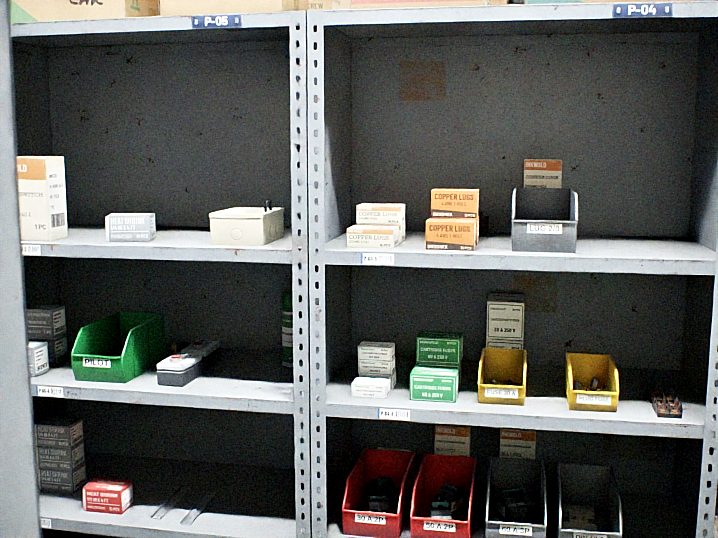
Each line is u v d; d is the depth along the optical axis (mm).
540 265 1777
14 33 1935
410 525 2079
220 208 2373
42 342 2165
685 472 2085
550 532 2037
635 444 2242
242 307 2404
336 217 2123
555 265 1771
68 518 2108
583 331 2225
